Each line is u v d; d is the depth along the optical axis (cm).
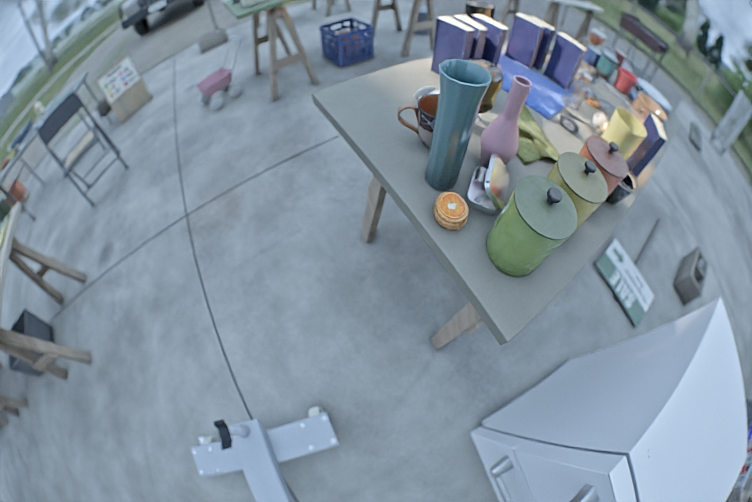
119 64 175.6
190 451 90.7
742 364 72.3
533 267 42.8
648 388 35.0
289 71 216.1
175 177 163.6
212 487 83.7
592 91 78.8
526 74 78.6
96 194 165.0
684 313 106.8
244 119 186.3
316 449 83.1
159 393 102.0
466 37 59.0
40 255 92.7
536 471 45.0
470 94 35.0
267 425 99.2
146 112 212.7
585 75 59.9
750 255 117.2
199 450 80.0
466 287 46.8
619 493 20.6
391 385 107.0
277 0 130.1
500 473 56.5
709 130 236.2
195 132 184.8
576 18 380.3
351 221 142.2
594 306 116.6
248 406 102.6
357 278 128.5
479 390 104.1
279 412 101.9
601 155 41.3
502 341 42.9
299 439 84.7
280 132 176.1
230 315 121.0
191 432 95.1
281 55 234.3
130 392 100.4
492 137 50.6
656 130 43.7
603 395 49.4
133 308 121.5
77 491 61.5
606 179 41.7
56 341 107.4
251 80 214.1
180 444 91.7
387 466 91.6
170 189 158.9
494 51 66.5
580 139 64.0
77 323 115.0
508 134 48.4
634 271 120.7
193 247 138.8
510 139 49.0
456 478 87.5
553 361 106.7
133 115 215.0
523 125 60.4
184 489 81.1
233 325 118.9
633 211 143.5
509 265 44.0
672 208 145.4
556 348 109.2
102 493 67.8
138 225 146.9
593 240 49.2
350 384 107.5
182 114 199.9
